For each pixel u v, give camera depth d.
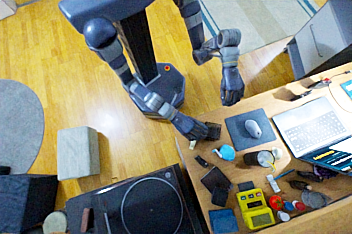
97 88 1.804
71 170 1.339
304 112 0.852
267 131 0.850
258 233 0.330
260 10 1.921
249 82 1.710
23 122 1.751
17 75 1.916
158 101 0.702
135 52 1.056
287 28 1.838
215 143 0.854
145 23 0.920
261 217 0.702
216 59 1.801
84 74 1.860
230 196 0.787
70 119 1.733
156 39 1.915
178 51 1.856
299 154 0.803
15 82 1.882
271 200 0.745
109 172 1.571
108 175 1.565
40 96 1.826
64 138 1.412
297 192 0.772
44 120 1.745
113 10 0.592
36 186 1.314
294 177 0.790
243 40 1.834
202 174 0.821
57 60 1.932
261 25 1.869
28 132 1.720
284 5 1.918
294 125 0.839
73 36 2.005
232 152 0.742
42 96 1.824
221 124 0.877
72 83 1.841
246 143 0.841
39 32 2.057
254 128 0.824
